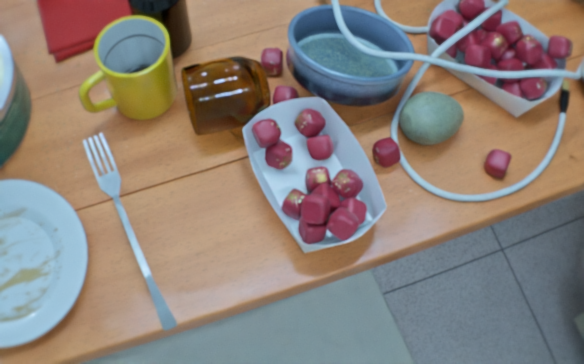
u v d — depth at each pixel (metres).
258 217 0.763
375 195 0.746
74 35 0.859
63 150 0.793
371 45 0.859
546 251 1.537
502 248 1.540
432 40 0.817
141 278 0.728
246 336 0.991
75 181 0.776
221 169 0.787
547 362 1.423
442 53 0.819
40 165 0.784
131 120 0.813
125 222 0.743
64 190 0.771
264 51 0.828
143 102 0.776
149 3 0.751
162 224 0.756
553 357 1.428
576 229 1.562
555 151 0.807
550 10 0.904
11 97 0.747
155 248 0.744
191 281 0.729
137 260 0.737
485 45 0.820
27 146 0.795
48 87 0.832
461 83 0.846
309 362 0.981
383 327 1.000
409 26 0.883
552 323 1.462
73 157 0.790
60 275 0.713
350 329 1.000
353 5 0.895
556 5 0.909
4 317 0.694
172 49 0.825
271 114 0.781
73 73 0.841
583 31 0.891
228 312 0.724
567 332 1.453
